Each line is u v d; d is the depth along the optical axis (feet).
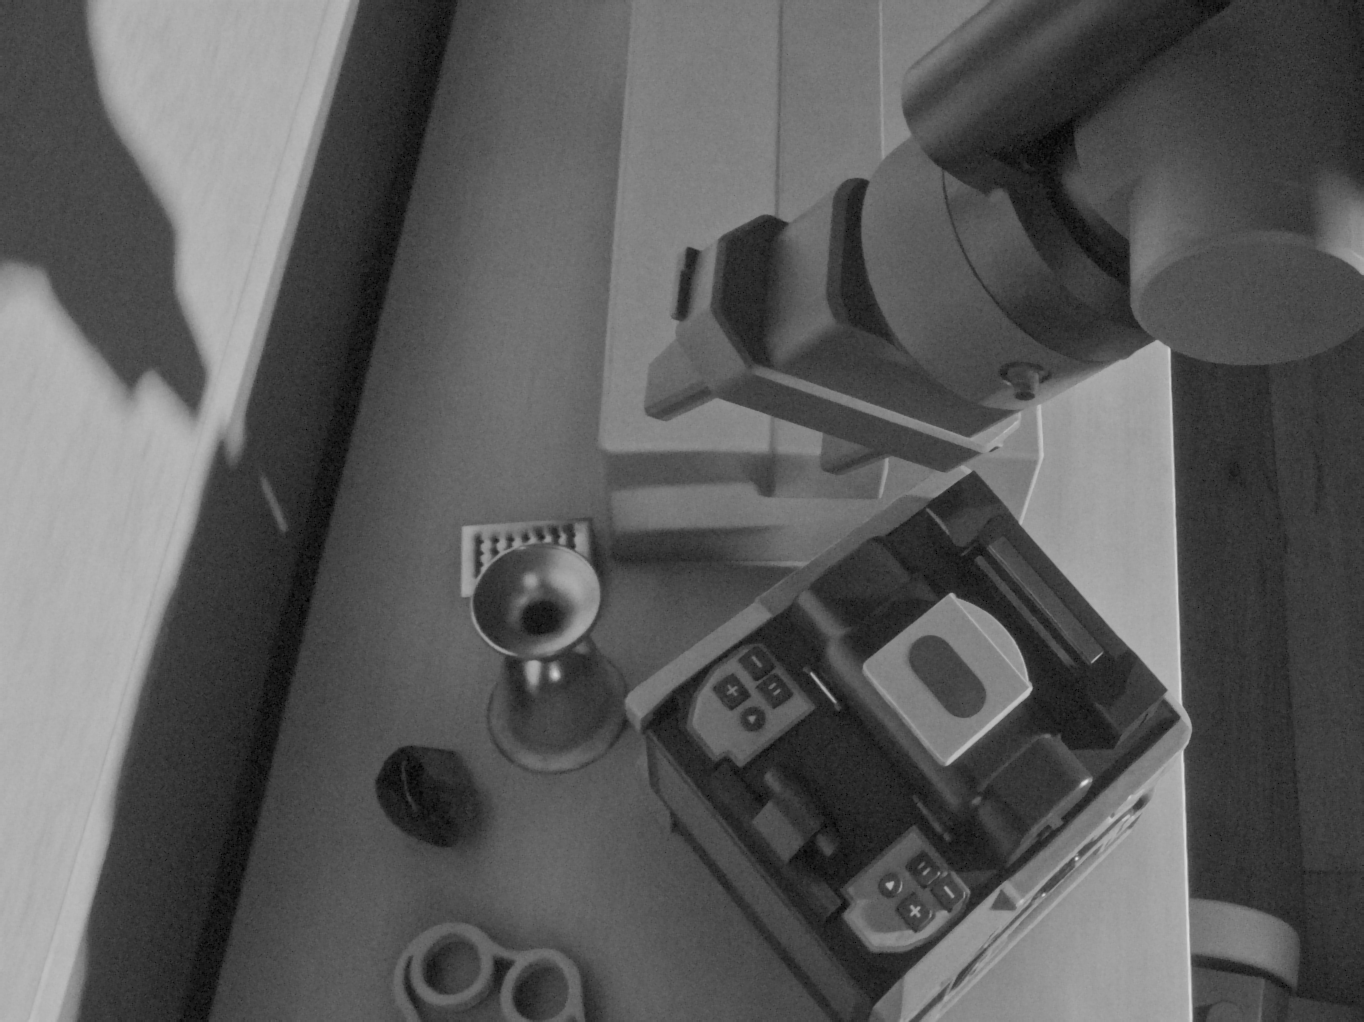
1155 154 1.330
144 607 1.731
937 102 1.372
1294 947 4.903
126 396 1.638
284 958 1.966
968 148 1.390
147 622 1.738
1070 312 1.476
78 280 1.509
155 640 1.757
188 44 1.713
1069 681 2.056
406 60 2.575
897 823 1.934
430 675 2.173
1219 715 5.747
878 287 1.550
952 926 1.899
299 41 2.063
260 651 2.122
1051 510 2.599
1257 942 4.752
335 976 1.974
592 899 2.109
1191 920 4.708
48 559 1.499
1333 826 5.690
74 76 1.465
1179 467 6.180
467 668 2.192
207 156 1.793
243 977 1.943
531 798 2.142
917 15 2.568
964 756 1.926
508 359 2.418
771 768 1.912
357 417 2.304
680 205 2.265
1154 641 2.549
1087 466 2.659
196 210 1.776
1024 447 2.263
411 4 2.574
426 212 2.486
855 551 2.005
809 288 1.614
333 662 2.141
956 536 2.046
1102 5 1.257
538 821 2.132
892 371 1.675
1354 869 5.640
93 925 1.671
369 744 2.108
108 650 1.649
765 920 2.019
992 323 1.507
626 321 2.155
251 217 1.947
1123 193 1.361
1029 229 1.434
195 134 1.754
